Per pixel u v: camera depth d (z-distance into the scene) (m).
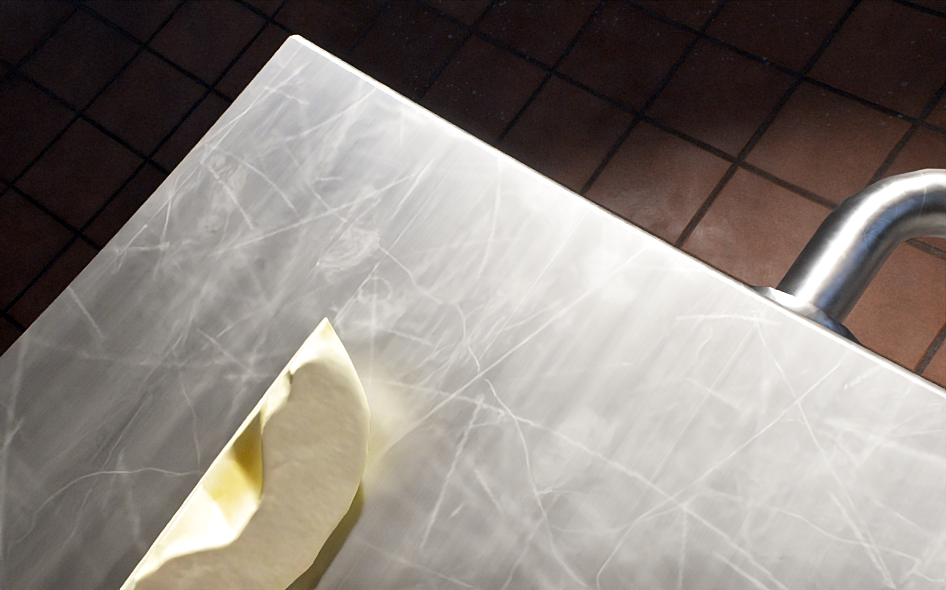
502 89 1.279
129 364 0.198
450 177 0.201
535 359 0.181
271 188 0.209
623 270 0.185
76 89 1.418
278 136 0.214
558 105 1.251
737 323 0.176
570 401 0.176
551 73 1.273
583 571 0.164
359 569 0.172
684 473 0.167
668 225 1.151
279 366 0.191
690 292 0.180
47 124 1.401
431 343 0.186
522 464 0.173
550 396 0.177
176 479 0.185
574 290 0.185
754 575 0.159
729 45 1.236
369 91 0.214
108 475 0.189
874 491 0.161
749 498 0.164
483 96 1.280
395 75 1.323
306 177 0.208
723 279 0.181
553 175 1.210
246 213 0.207
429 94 1.299
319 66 0.220
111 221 1.313
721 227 1.137
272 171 0.211
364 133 0.210
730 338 0.175
